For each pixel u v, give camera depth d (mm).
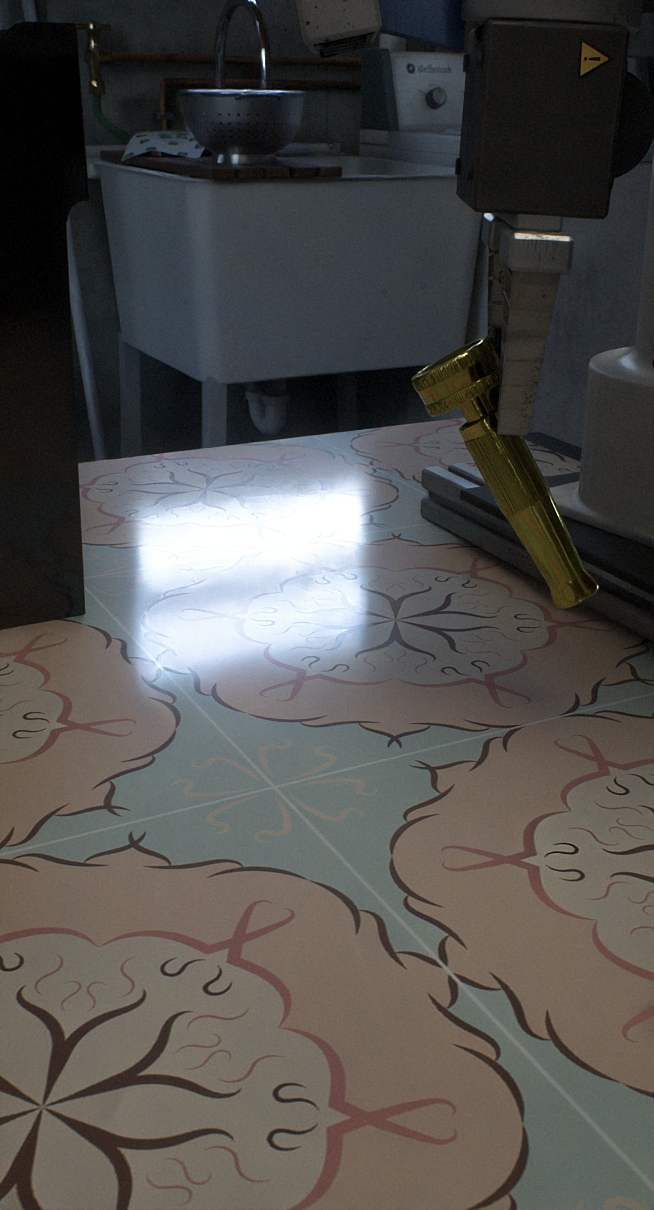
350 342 2345
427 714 538
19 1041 352
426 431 970
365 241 2279
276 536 743
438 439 949
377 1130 324
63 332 579
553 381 2431
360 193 2239
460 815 464
